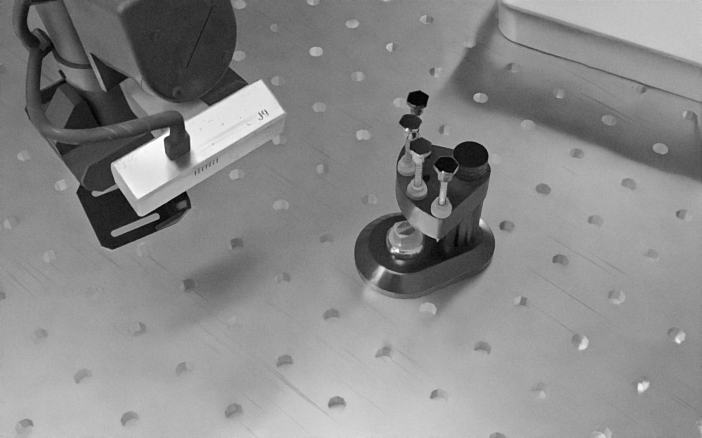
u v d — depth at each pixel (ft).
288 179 2.491
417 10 2.899
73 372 2.146
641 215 2.417
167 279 2.299
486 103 2.658
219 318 2.232
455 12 2.893
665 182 2.483
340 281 2.295
